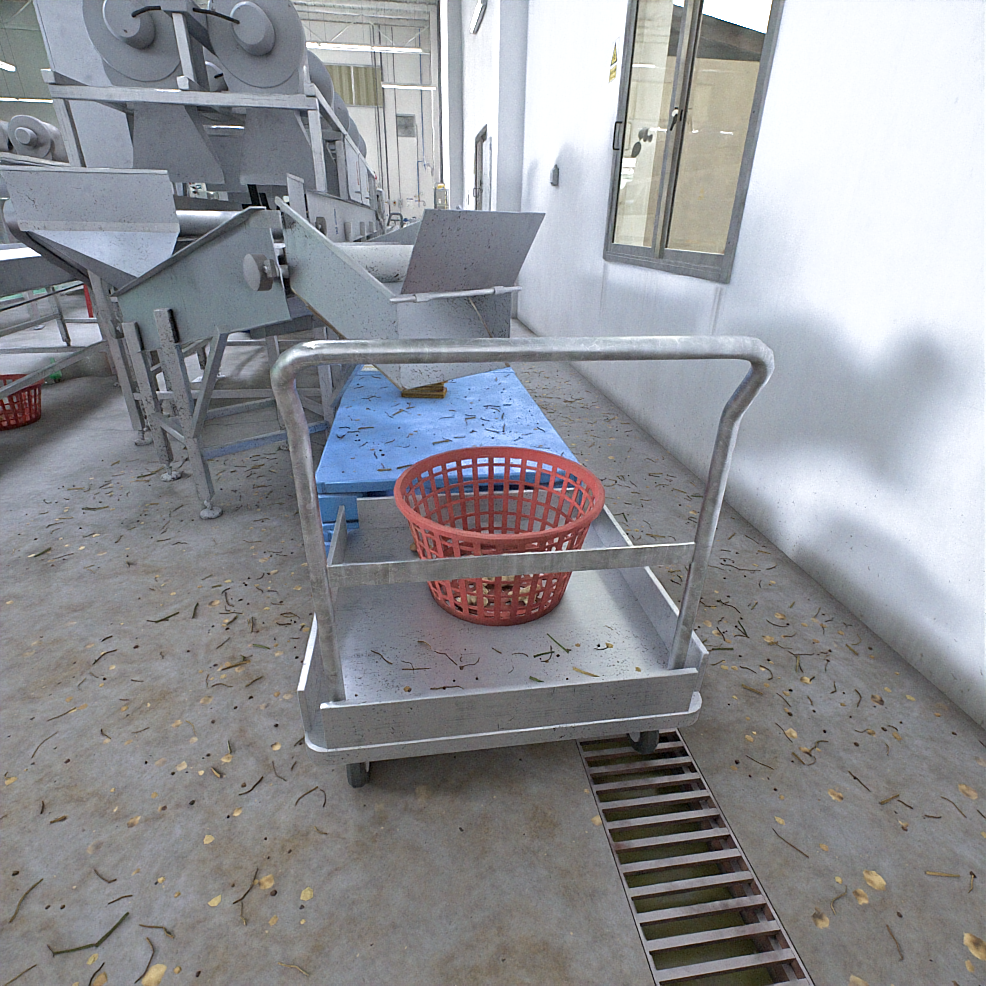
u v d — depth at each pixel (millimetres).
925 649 1274
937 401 1217
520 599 1184
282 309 1122
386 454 1649
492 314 1250
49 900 831
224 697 1188
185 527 1832
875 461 1389
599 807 980
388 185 17687
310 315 1942
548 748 1087
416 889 854
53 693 1189
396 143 17328
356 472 1528
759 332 1827
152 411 2035
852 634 1408
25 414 2818
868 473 1412
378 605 1179
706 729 1134
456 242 952
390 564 760
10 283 2421
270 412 2927
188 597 1496
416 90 16799
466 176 10124
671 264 2389
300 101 2100
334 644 800
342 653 1047
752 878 879
